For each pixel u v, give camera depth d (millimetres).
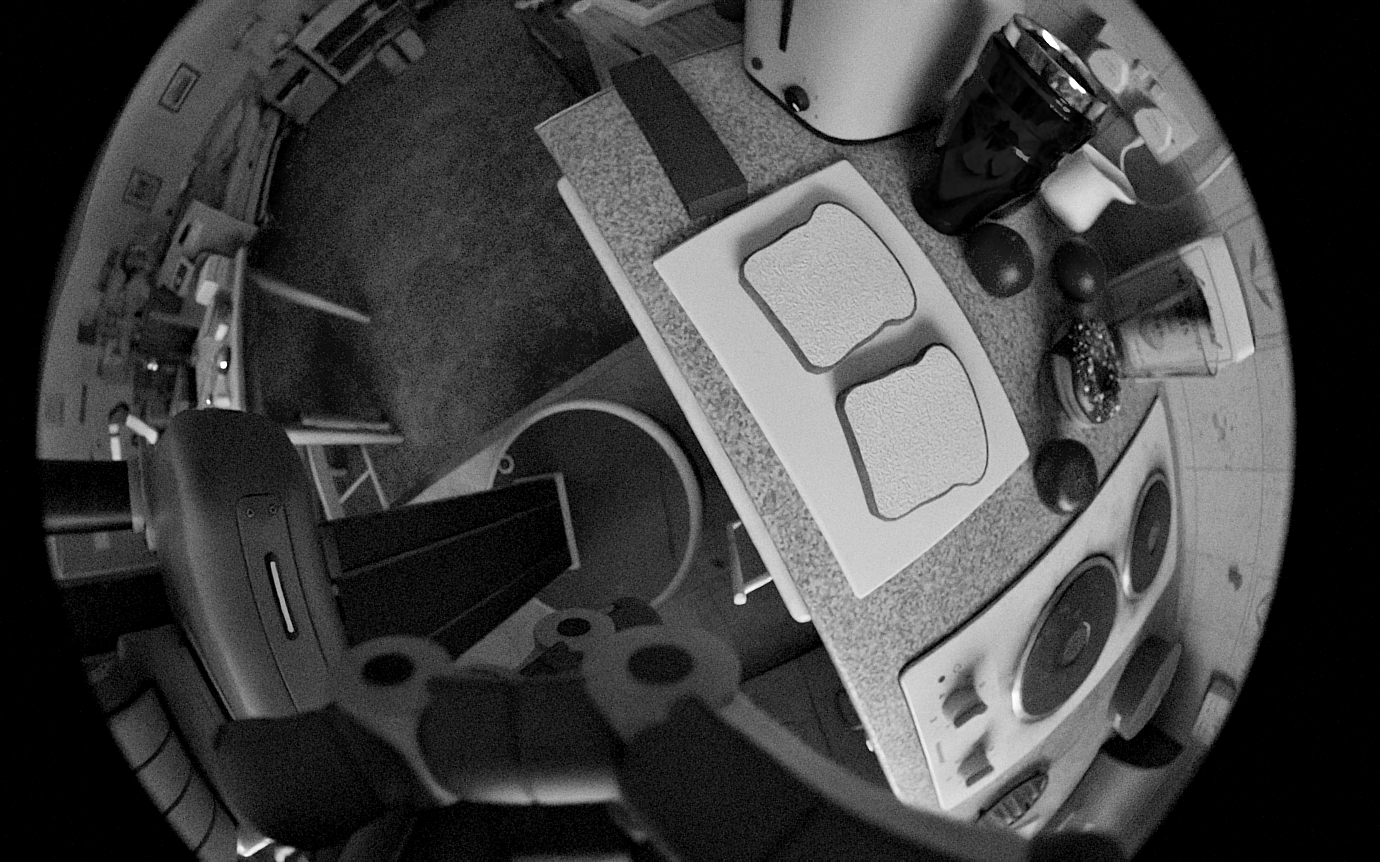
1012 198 160
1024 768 202
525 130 1286
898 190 256
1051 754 194
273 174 1729
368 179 1429
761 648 1100
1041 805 177
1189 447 156
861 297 239
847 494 249
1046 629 208
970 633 231
